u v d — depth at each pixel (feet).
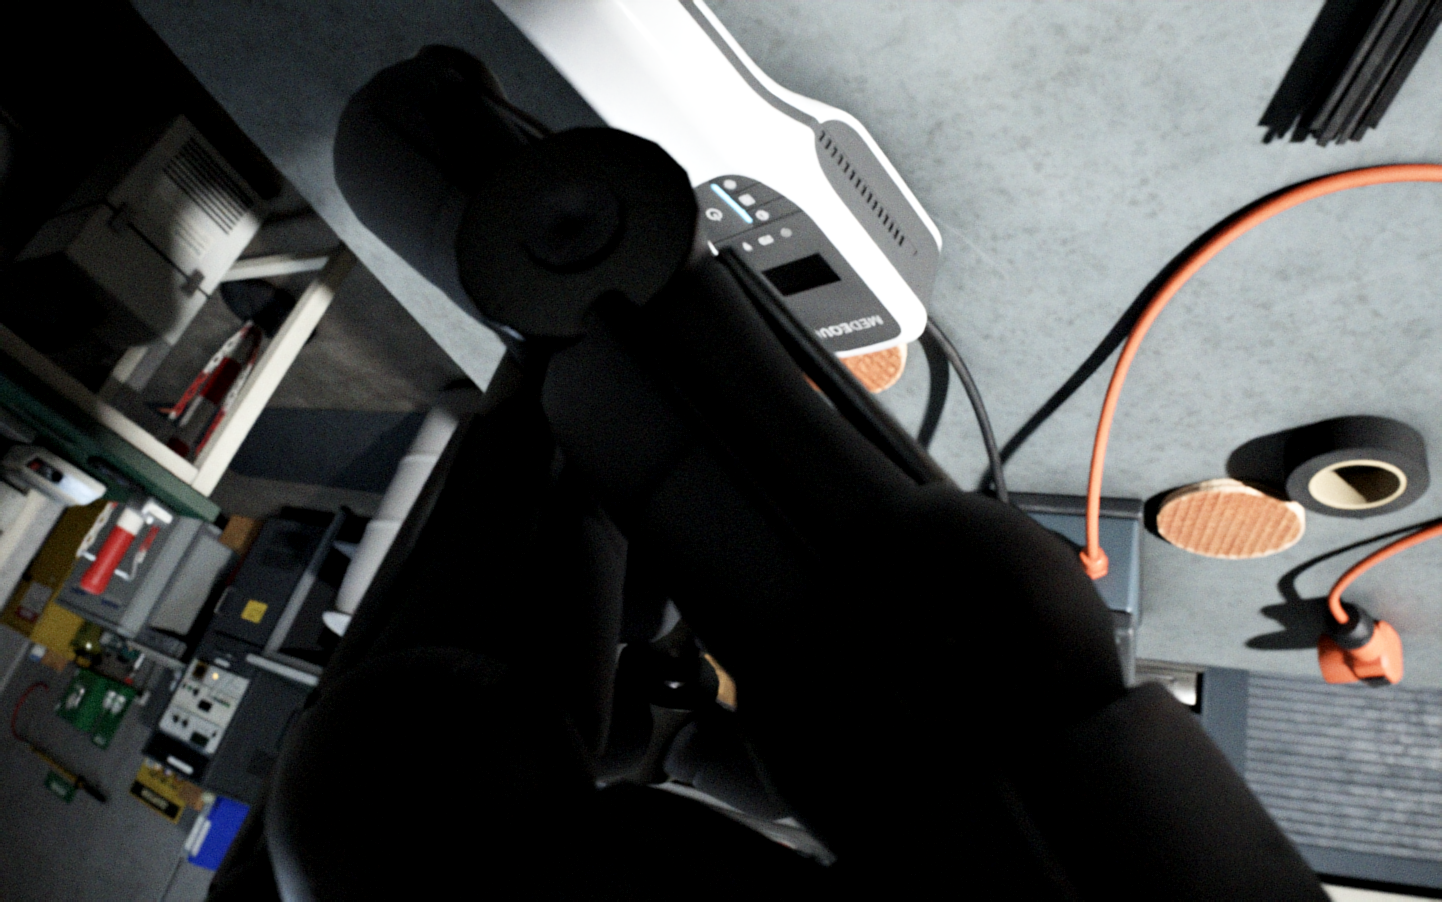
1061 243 1.137
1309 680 5.313
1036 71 0.940
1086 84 0.931
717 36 0.916
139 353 6.610
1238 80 0.858
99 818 14.486
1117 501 1.585
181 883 12.838
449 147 0.171
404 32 1.187
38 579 17.218
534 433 0.196
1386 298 1.012
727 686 9.806
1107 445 1.472
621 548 0.178
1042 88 0.955
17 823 15.363
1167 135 0.946
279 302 7.600
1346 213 0.937
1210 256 1.045
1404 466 1.164
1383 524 1.388
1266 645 1.902
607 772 0.284
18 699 17.822
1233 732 5.330
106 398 6.378
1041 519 1.637
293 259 6.116
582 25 0.854
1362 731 4.974
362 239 1.679
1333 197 0.927
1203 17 0.817
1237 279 1.080
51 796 15.403
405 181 0.171
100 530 16.953
